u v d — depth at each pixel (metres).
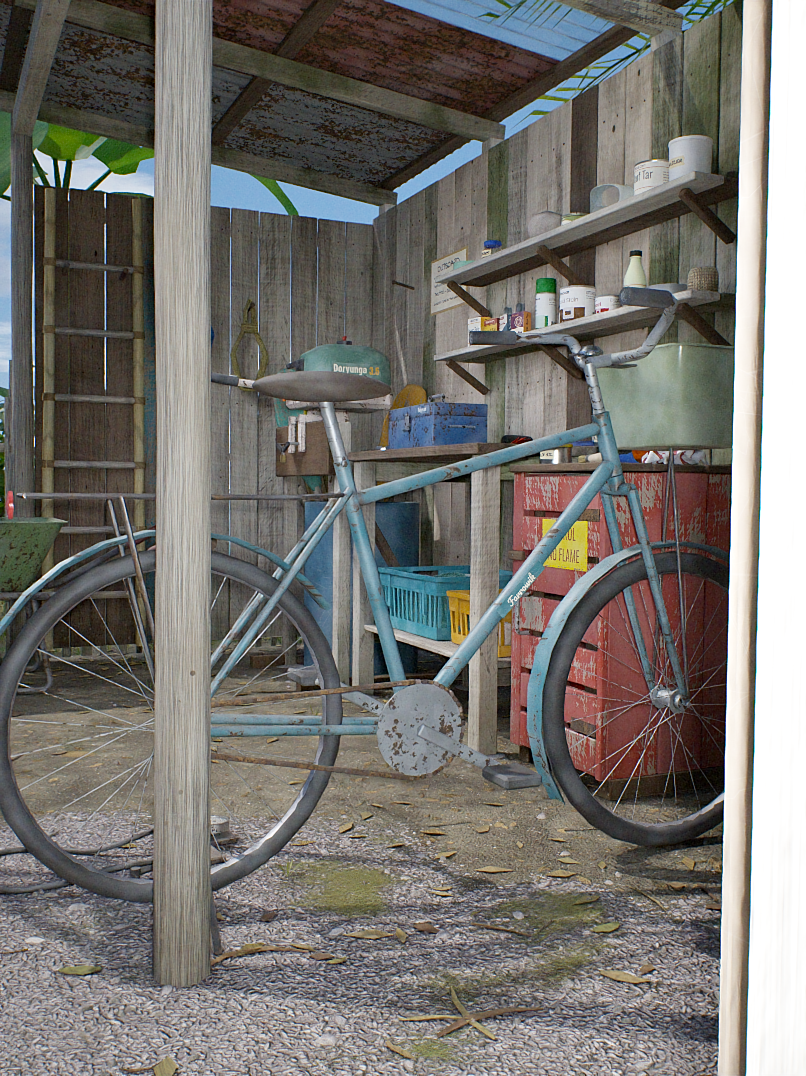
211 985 1.621
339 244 5.012
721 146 2.850
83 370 4.559
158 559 1.613
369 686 1.935
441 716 2.002
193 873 1.619
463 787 2.718
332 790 2.678
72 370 4.540
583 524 2.644
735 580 0.337
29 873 2.081
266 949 1.746
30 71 3.679
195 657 1.606
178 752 1.603
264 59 3.700
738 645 0.336
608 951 1.756
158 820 1.625
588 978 1.657
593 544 2.611
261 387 1.861
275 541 4.946
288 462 4.356
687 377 2.076
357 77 3.914
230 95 4.224
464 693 3.981
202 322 1.596
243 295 4.833
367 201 5.005
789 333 0.258
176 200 1.568
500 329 3.700
